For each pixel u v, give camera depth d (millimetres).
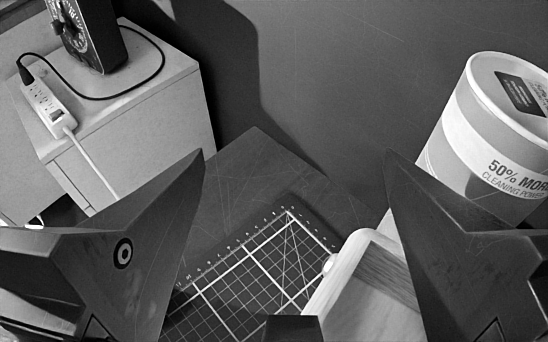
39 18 662
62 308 60
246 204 286
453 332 76
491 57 130
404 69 367
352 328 154
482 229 72
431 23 306
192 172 114
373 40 373
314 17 416
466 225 74
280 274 244
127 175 691
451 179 131
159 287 95
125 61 672
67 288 57
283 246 259
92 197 643
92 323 62
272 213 278
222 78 699
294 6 428
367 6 349
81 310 60
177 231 106
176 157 786
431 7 294
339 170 593
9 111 730
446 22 293
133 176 708
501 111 99
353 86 445
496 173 111
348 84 449
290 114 598
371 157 507
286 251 256
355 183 581
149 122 656
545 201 315
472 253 69
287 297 233
